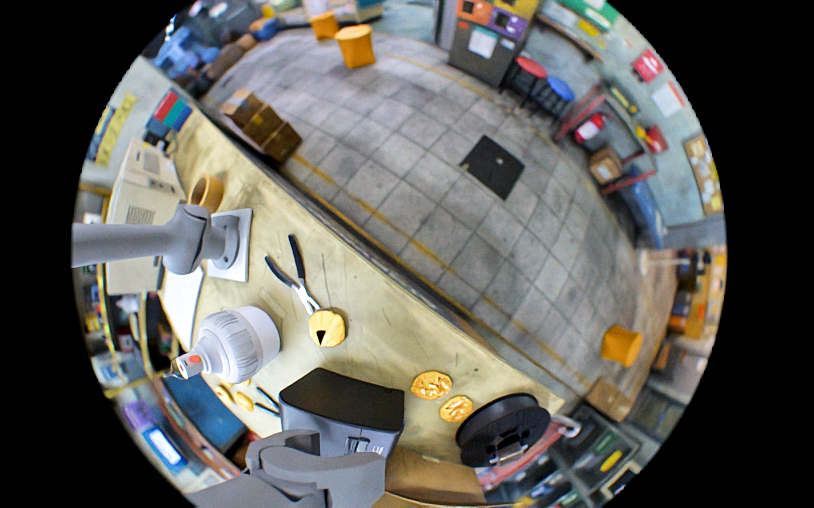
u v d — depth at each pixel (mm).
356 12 1104
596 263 1142
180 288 290
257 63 1441
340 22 1329
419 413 270
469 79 1271
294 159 1275
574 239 1164
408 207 1221
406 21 1379
